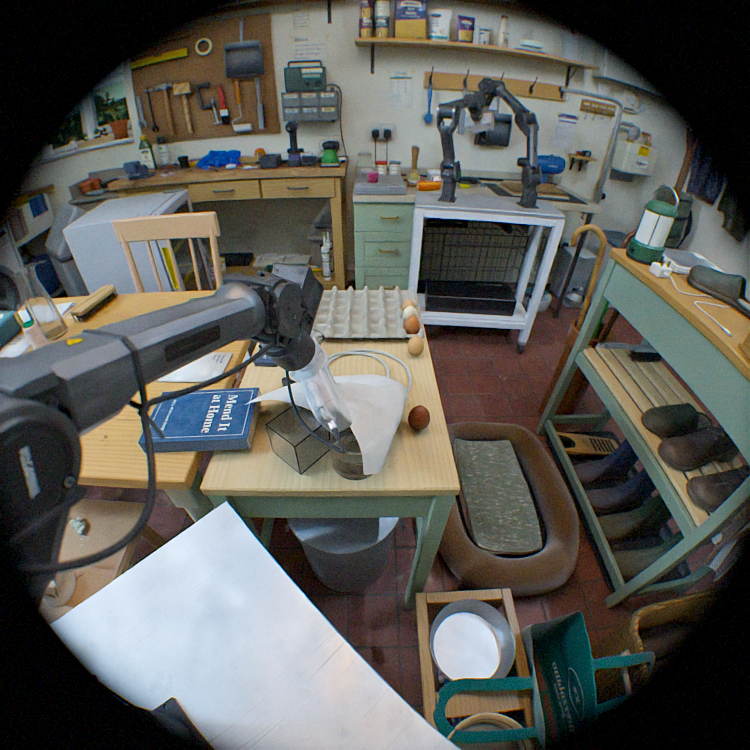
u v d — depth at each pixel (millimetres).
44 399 153
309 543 856
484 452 1424
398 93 2000
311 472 618
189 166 2038
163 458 610
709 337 722
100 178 2197
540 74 1903
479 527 1182
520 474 1346
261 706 341
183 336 242
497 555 1186
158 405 668
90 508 825
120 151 2127
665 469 885
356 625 1037
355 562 925
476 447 1443
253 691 352
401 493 604
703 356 749
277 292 348
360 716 338
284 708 341
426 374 825
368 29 1643
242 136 2135
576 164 2257
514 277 2580
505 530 1167
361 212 1950
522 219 1596
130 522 805
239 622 408
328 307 1009
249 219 2500
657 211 884
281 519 1301
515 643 799
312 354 466
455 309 2004
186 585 438
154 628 394
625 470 1381
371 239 2053
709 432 851
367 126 2127
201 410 660
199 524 505
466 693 721
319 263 2513
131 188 1886
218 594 432
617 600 1004
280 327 360
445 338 2219
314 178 1894
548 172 2170
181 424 632
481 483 1310
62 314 994
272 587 443
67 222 1650
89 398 176
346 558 896
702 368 752
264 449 655
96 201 2055
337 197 1974
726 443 840
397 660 962
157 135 2068
